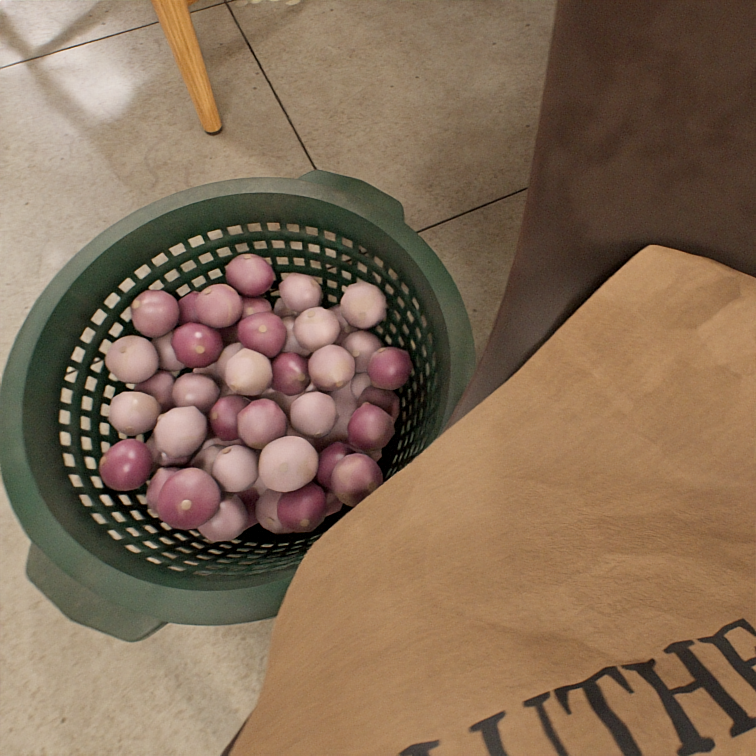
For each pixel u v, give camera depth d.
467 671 0.090
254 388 0.465
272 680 0.118
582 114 0.129
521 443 0.158
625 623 0.095
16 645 0.509
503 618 0.102
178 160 0.760
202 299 0.489
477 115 0.797
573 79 0.124
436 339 0.458
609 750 0.074
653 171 0.134
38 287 0.673
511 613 0.103
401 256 0.476
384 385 0.477
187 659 0.505
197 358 0.485
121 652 0.507
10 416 0.404
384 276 0.517
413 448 0.489
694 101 0.119
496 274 0.682
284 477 0.411
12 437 0.397
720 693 0.081
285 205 0.503
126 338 0.483
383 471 0.565
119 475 0.426
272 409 0.440
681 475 0.134
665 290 0.141
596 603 0.101
